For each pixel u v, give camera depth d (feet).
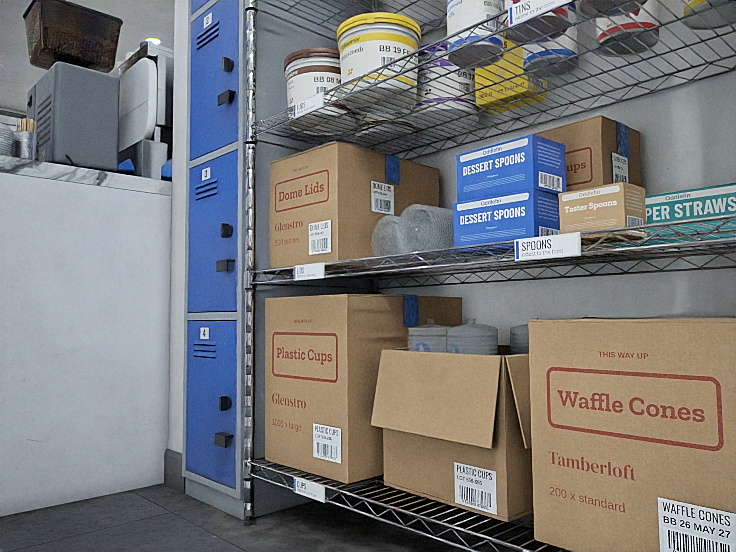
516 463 3.242
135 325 5.679
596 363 2.711
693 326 2.406
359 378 4.043
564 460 2.810
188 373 5.398
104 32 6.613
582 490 2.736
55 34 6.010
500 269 4.697
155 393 5.773
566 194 2.999
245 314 4.694
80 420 5.294
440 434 3.392
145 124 6.018
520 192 3.196
